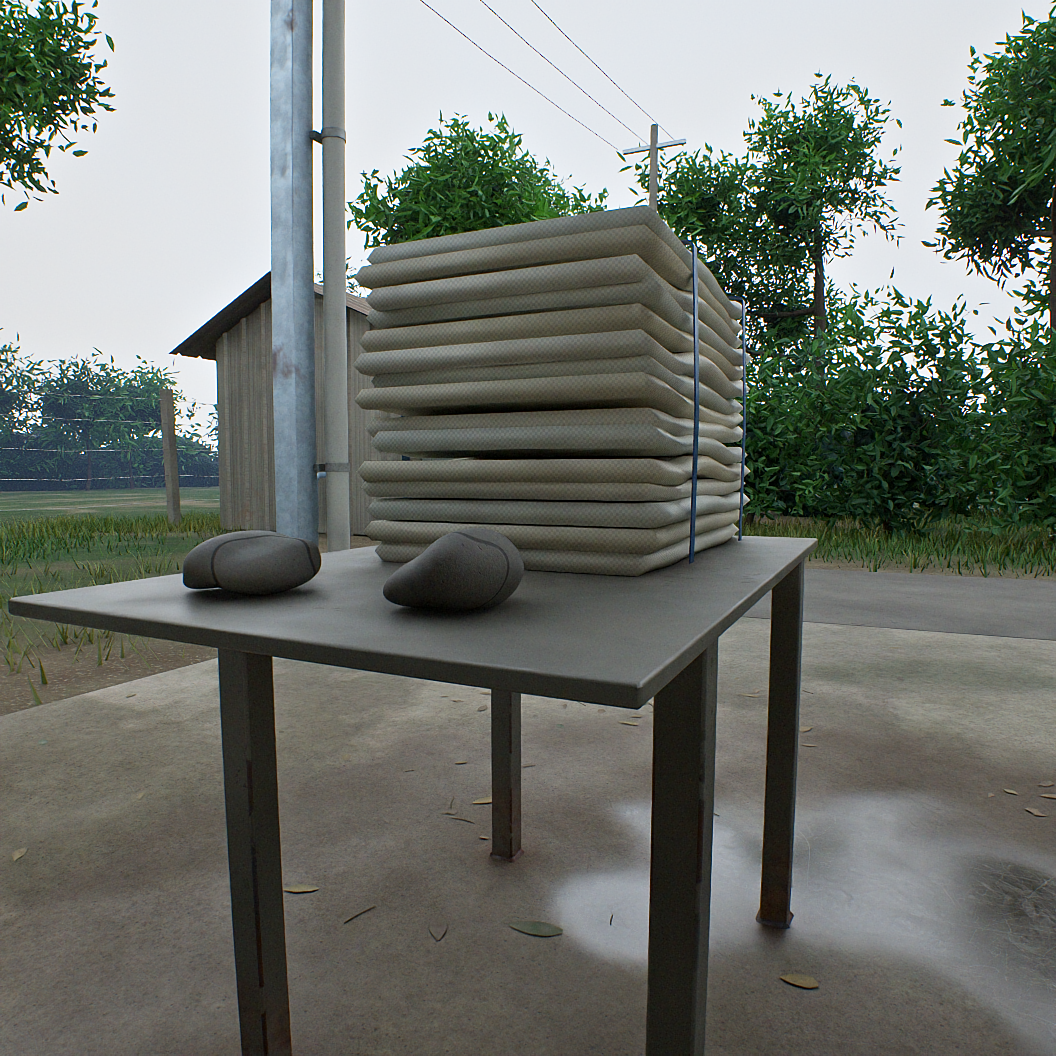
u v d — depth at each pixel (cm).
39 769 145.9
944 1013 78.6
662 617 45.1
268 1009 68.7
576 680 32.4
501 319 65.9
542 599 51.5
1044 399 556.1
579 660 34.9
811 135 1321.5
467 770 148.6
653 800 49.5
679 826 48.8
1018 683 204.5
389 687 206.1
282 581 52.5
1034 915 96.0
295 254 242.3
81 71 896.2
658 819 49.4
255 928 67.6
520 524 68.7
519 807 115.2
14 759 150.7
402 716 181.6
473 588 44.3
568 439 64.1
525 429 65.8
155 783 140.6
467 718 180.2
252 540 53.1
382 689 204.1
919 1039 74.9
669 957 49.8
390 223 1085.8
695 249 66.2
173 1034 76.1
